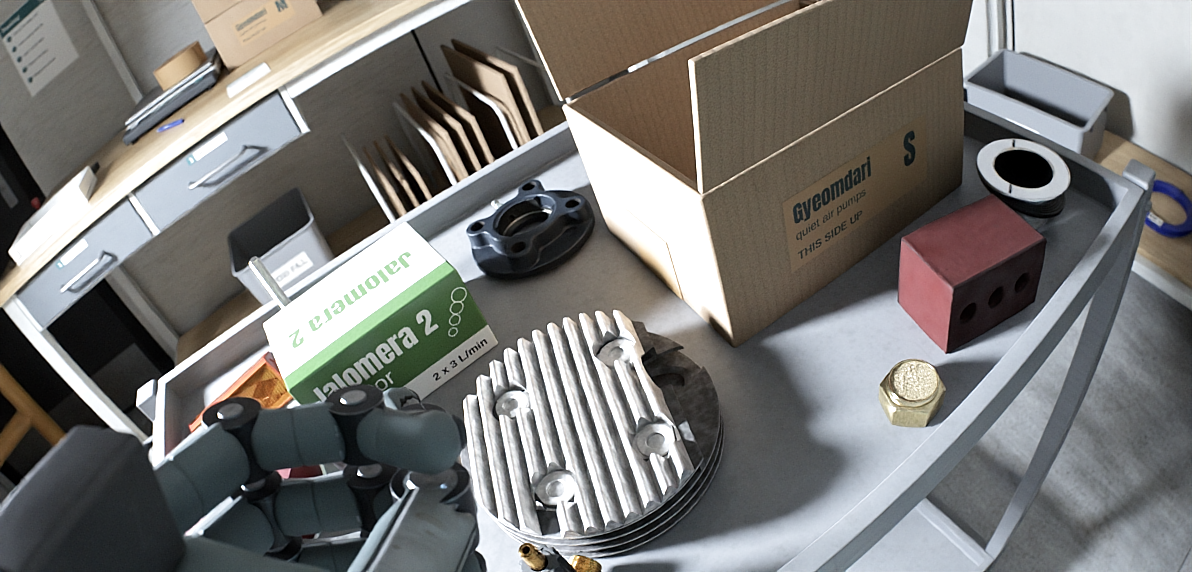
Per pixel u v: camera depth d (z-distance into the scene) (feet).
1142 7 3.324
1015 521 2.084
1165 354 3.196
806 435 1.049
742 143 0.962
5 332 5.385
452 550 0.395
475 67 5.510
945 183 1.313
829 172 1.116
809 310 1.247
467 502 0.436
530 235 1.578
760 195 1.067
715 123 0.897
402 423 0.417
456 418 0.436
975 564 2.431
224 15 4.434
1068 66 4.474
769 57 0.854
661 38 1.429
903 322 1.143
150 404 1.624
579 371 1.168
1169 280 3.117
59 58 4.618
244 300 6.614
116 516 0.196
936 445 0.859
